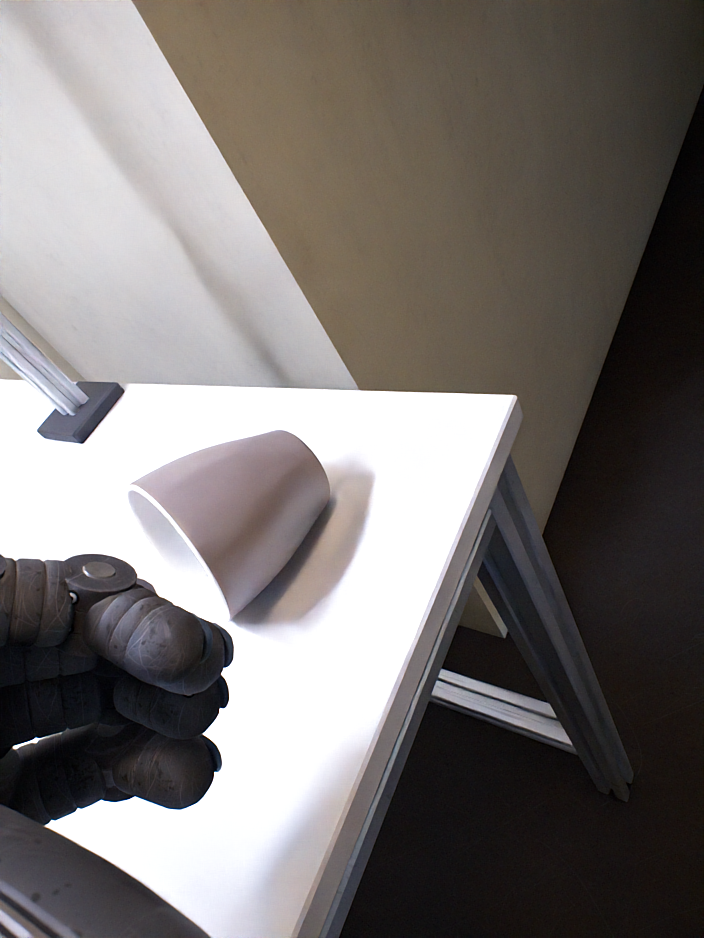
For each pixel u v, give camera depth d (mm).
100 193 555
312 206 538
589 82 1052
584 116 1052
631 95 1255
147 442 457
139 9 390
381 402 371
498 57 780
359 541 310
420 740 990
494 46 769
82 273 683
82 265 670
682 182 1589
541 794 871
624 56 1190
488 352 854
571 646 516
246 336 637
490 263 828
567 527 1115
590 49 1038
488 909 815
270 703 274
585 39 1015
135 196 536
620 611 982
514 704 744
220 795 257
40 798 172
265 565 281
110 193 548
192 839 250
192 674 154
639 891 761
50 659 155
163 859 250
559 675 516
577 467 1185
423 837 901
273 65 484
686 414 1155
